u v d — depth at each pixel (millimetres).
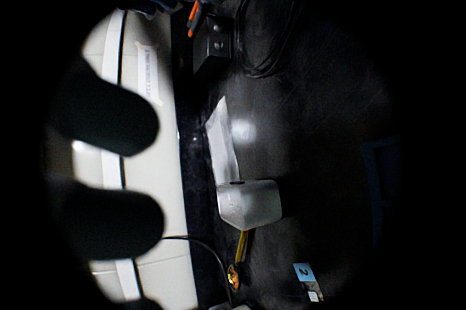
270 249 211
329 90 122
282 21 155
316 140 139
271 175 199
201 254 436
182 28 479
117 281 361
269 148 199
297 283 165
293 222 170
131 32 434
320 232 139
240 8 215
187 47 479
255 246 246
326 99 125
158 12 228
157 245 50
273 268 206
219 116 337
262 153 213
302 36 137
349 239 114
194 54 325
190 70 476
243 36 227
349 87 107
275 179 193
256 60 206
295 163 163
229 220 203
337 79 114
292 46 149
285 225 182
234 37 234
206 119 420
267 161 204
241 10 217
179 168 456
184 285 425
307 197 152
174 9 228
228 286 351
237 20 236
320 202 139
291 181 170
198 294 419
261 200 176
